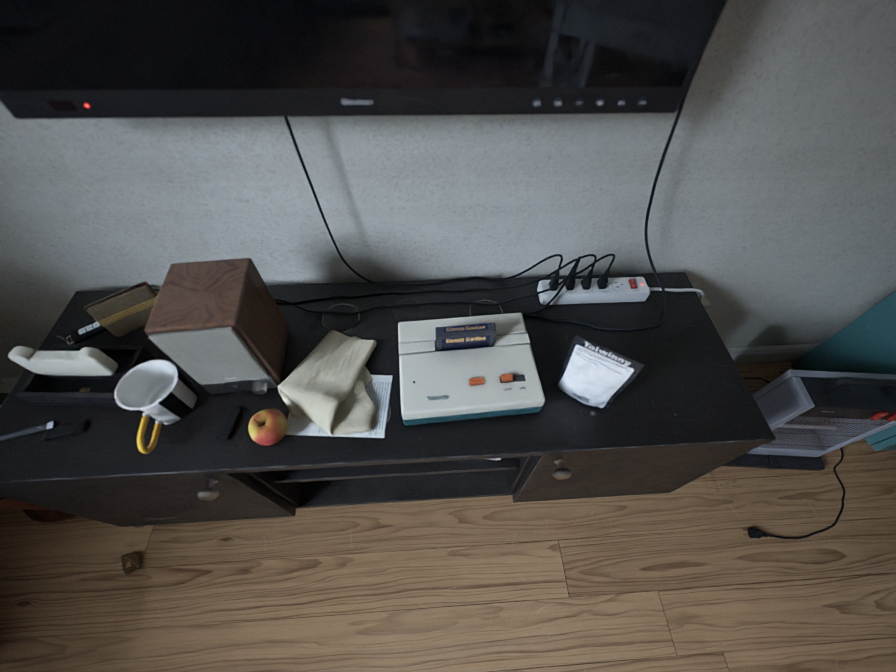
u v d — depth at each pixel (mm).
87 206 757
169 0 441
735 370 805
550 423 730
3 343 1086
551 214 841
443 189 775
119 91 512
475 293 910
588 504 1137
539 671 922
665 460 799
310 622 966
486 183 770
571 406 751
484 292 913
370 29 474
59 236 809
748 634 970
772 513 1134
